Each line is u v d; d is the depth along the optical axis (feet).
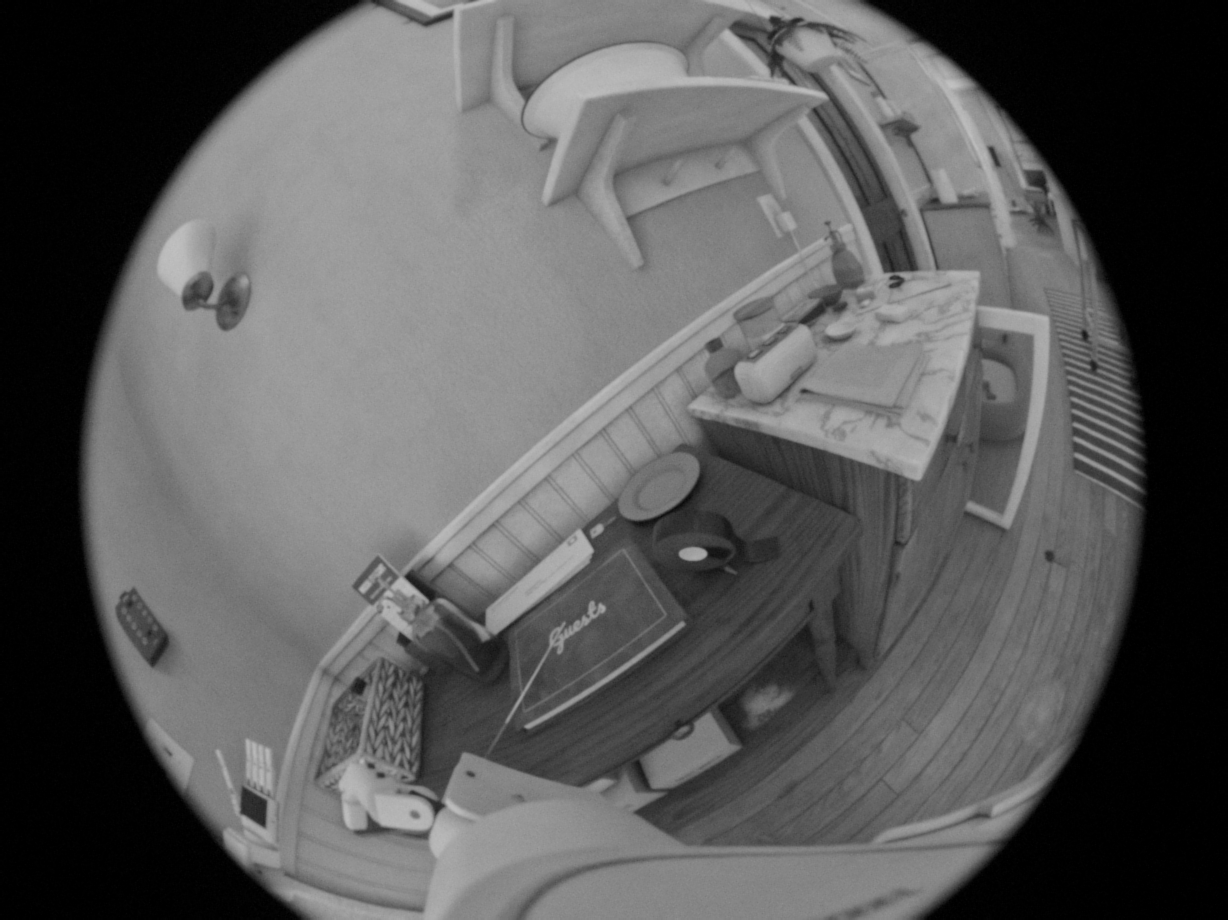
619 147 0.841
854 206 1.859
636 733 0.742
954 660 1.341
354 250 0.991
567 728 0.867
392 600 1.039
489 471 1.641
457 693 1.295
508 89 0.731
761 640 0.767
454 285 1.278
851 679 2.008
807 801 1.374
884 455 0.734
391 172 0.882
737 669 0.773
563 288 1.472
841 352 1.139
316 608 1.428
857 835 0.818
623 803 1.516
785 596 0.814
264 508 1.144
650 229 1.498
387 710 1.099
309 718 1.073
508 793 0.257
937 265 2.931
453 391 1.450
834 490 1.153
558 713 0.928
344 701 1.282
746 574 0.963
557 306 1.495
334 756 0.939
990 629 1.186
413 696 1.327
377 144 0.746
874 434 0.801
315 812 0.522
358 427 1.306
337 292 1.036
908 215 2.379
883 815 0.818
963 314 0.740
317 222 0.812
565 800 0.177
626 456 1.896
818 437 0.987
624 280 1.560
